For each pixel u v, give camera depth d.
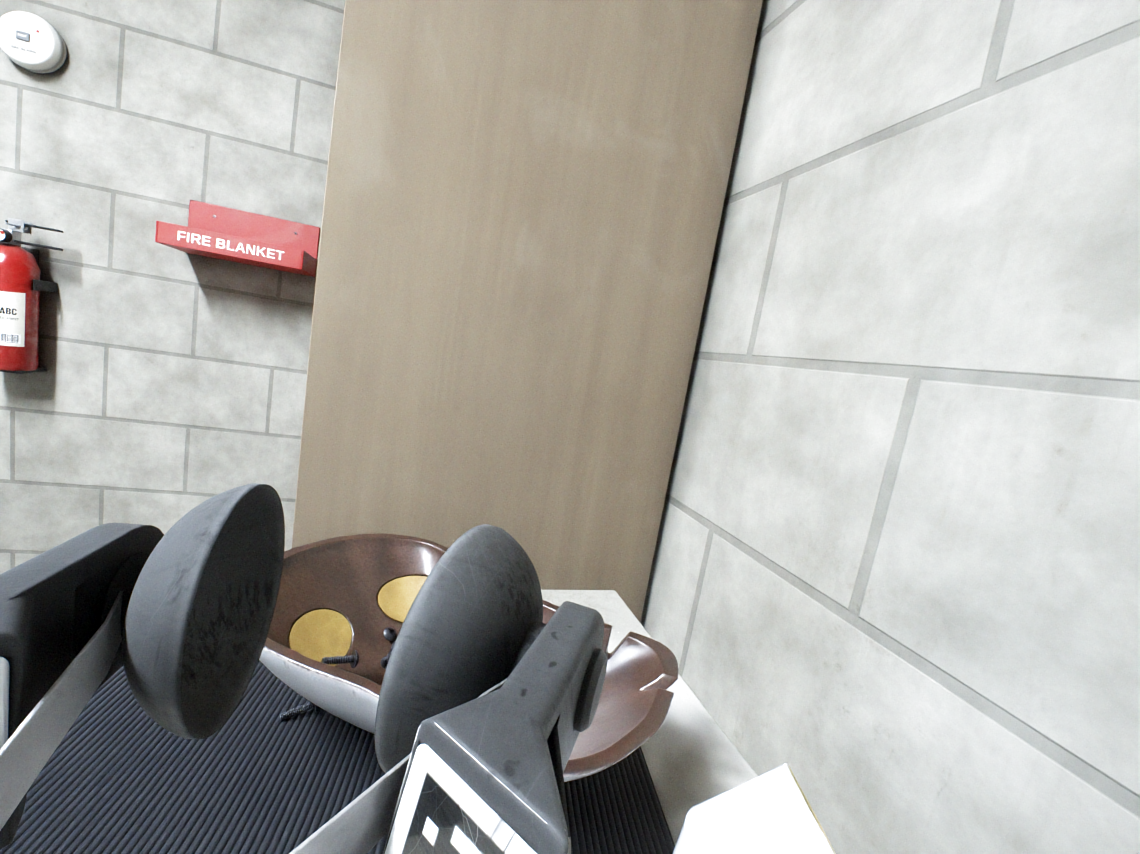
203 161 1.274
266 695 0.306
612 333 0.599
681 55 0.563
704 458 0.606
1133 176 0.256
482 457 0.579
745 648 0.498
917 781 0.325
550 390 0.589
